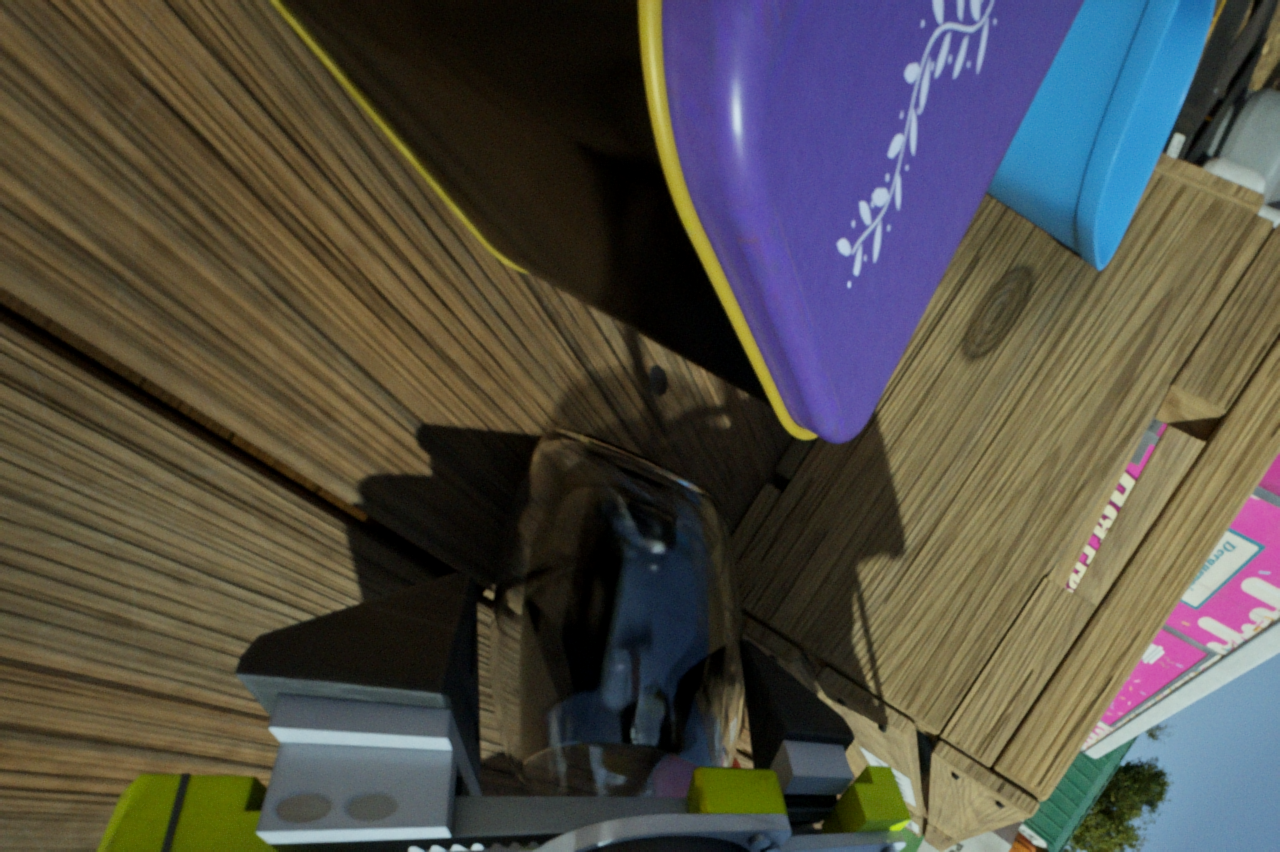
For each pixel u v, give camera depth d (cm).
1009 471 21.0
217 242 8.3
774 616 22.0
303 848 7.6
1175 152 170.8
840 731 14.5
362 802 7.8
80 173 7.1
